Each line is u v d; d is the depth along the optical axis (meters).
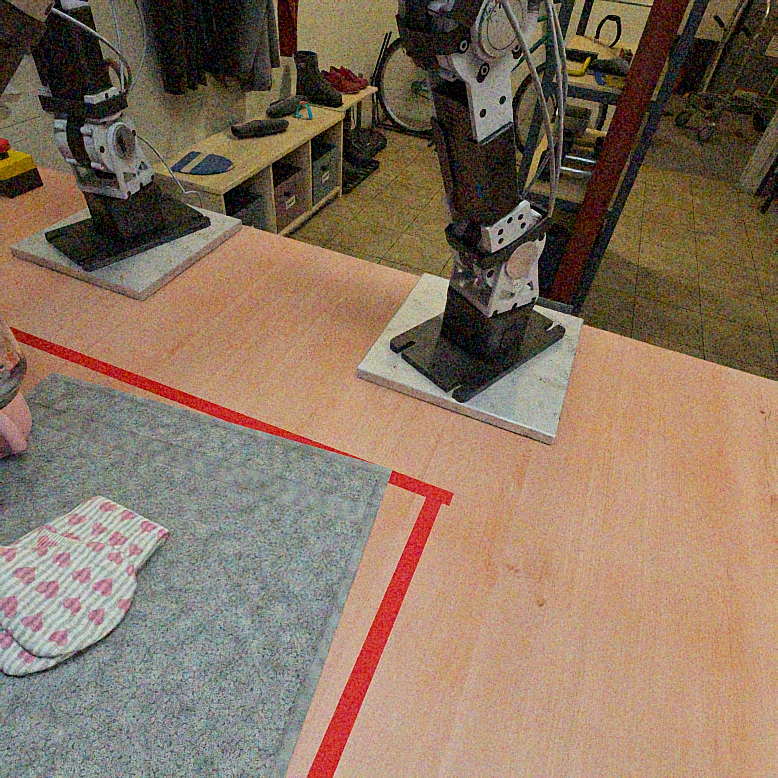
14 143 1.581
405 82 4.005
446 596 0.443
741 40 4.674
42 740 0.347
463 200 0.505
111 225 0.740
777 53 4.634
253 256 0.809
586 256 1.922
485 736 0.371
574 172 1.962
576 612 0.441
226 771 0.342
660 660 0.417
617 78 1.736
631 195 3.368
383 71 3.694
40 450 0.515
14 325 0.653
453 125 0.436
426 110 4.065
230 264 0.788
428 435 0.571
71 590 0.386
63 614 0.375
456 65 0.365
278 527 0.474
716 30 4.792
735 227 3.138
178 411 0.565
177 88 1.916
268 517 0.480
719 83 4.928
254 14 2.139
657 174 3.673
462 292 0.604
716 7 4.686
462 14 0.335
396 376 0.611
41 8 0.245
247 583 0.434
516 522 0.500
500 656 0.411
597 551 0.484
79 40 0.585
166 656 0.390
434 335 0.655
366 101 3.818
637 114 1.569
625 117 1.583
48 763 0.338
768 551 0.496
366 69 3.649
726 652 0.425
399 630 0.420
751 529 0.513
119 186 0.707
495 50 0.363
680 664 0.416
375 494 0.507
